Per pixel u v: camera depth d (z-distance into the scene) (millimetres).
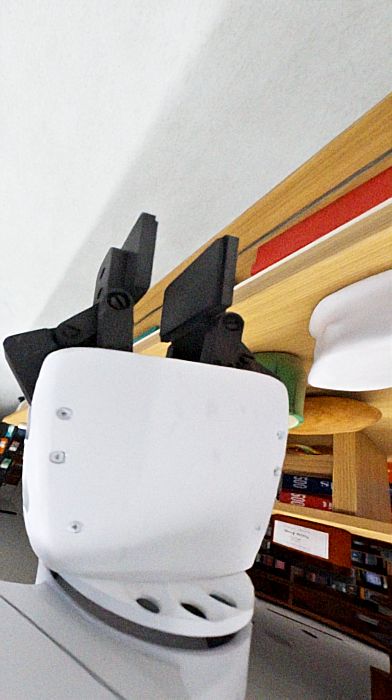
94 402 59
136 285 69
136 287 70
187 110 384
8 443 2301
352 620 3435
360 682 2238
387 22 282
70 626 53
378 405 231
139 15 318
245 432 66
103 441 59
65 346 76
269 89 346
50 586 67
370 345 114
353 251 116
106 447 59
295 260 140
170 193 495
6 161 517
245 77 342
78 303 891
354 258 119
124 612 50
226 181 454
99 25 333
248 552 67
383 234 108
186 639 72
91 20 331
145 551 58
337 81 326
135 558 58
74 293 846
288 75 332
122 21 325
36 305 968
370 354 121
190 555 60
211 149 419
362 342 116
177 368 65
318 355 140
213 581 62
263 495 68
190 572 60
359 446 273
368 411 207
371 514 264
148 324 694
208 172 449
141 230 70
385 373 130
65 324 73
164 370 64
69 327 72
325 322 144
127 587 56
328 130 367
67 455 58
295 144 389
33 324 1109
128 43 340
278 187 342
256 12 296
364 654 2867
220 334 77
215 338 77
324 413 214
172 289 99
